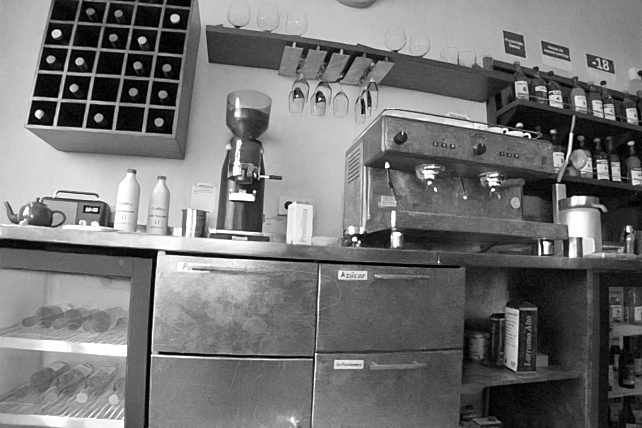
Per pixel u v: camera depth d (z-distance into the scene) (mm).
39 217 1163
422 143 1296
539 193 1952
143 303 1002
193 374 981
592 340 1251
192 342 992
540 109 1791
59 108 1281
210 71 1712
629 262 1277
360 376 1062
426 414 1083
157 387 960
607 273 1260
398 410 1069
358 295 1090
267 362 1021
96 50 1331
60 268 972
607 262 1256
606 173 1888
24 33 1573
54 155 1539
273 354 1026
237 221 1382
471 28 2021
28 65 1560
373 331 1085
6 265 944
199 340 996
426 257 1121
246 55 1641
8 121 1517
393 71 1716
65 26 1340
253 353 1017
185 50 1392
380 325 1091
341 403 1042
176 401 964
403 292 1116
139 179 1596
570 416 1272
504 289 1734
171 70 1370
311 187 1730
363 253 1087
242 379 1003
